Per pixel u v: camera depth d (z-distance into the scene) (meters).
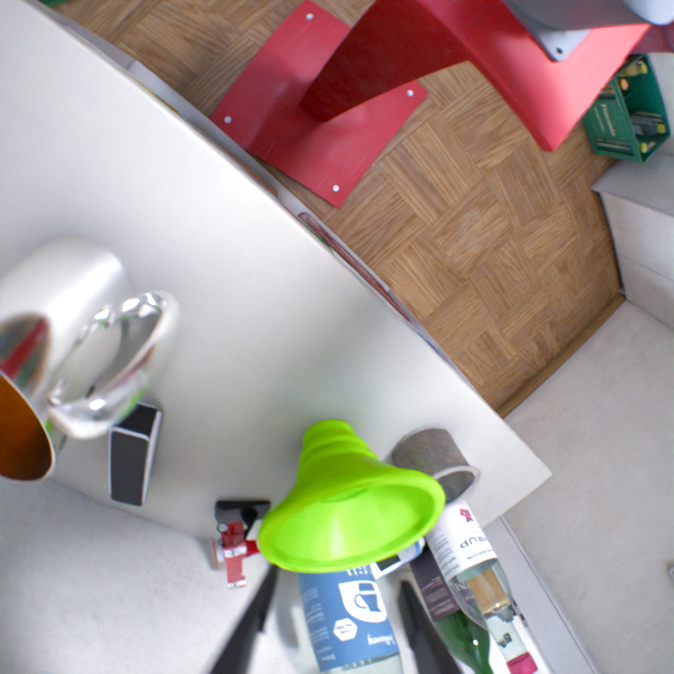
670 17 0.072
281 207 0.184
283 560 0.216
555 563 1.260
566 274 1.493
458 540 0.358
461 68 0.842
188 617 0.251
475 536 0.362
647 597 0.893
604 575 1.081
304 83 0.755
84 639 0.145
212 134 0.727
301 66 0.721
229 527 0.258
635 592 0.943
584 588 1.106
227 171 0.156
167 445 0.243
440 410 0.322
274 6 0.588
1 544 0.135
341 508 0.274
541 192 1.197
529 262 1.381
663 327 1.435
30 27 0.050
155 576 0.259
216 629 0.263
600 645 0.897
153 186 0.145
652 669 0.666
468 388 0.318
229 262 0.185
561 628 0.980
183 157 0.143
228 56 0.646
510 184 1.141
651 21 0.075
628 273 1.449
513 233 1.272
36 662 0.089
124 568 0.236
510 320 1.541
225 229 0.174
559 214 1.283
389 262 1.187
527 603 1.137
